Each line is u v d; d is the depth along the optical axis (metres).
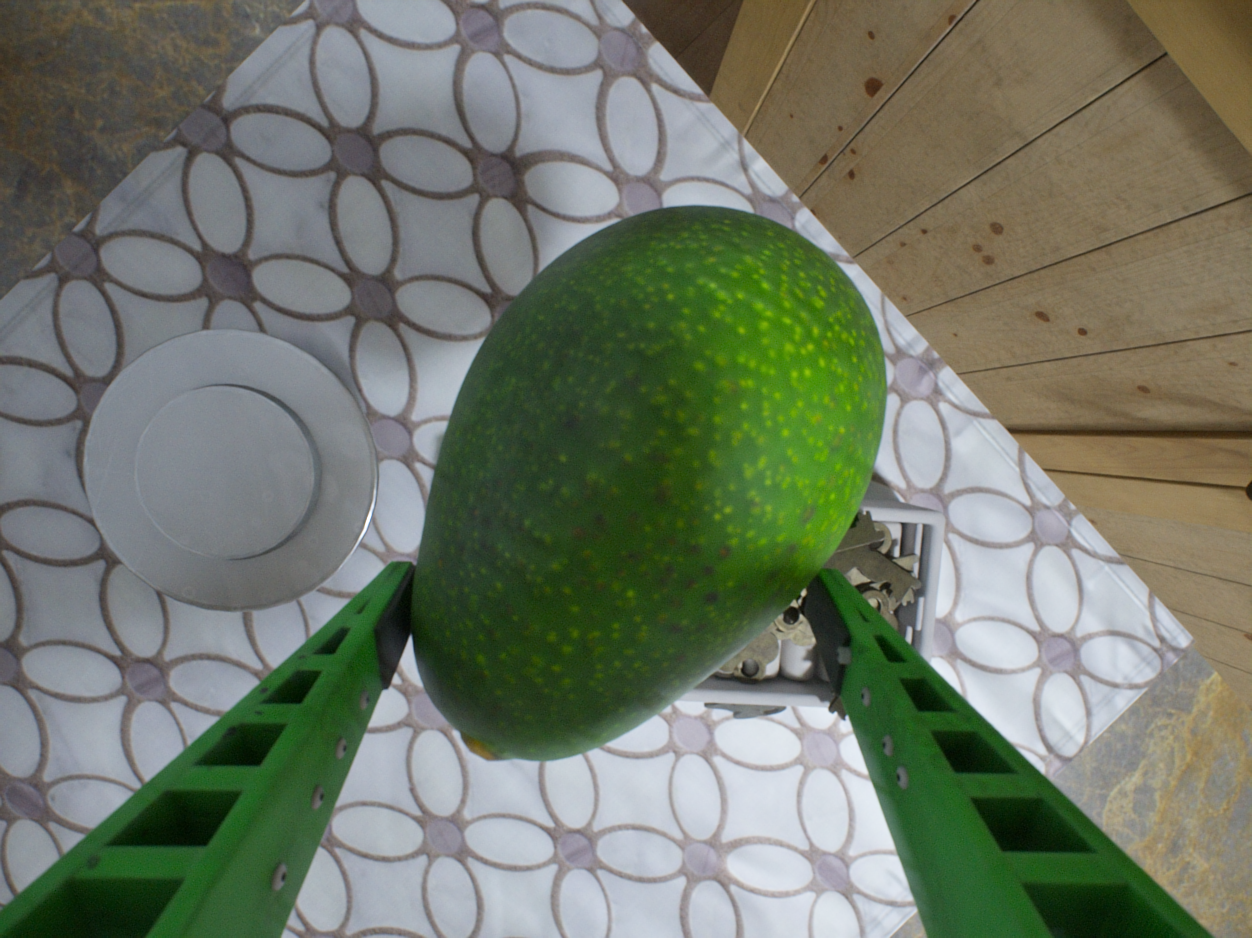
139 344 0.256
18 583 0.260
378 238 0.259
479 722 0.106
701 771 0.281
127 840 0.070
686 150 0.263
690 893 0.285
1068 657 0.287
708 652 0.101
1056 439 0.800
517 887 0.280
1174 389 0.597
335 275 0.259
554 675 0.097
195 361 0.227
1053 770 0.291
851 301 0.102
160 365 0.226
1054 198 0.540
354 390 0.262
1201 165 0.429
